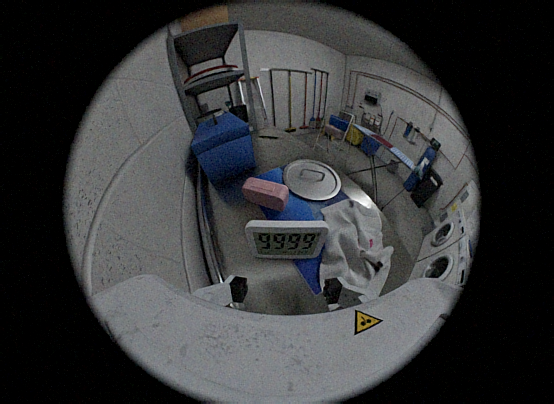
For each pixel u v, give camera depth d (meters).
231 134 0.338
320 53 0.918
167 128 0.253
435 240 0.459
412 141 1.001
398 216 1.168
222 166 0.415
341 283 0.067
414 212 1.136
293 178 0.428
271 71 1.195
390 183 1.570
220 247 0.301
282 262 0.271
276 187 0.309
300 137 2.566
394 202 1.319
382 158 1.987
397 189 1.473
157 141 0.194
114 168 0.059
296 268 0.257
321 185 0.400
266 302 0.216
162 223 0.169
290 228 0.203
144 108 0.108
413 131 0.861
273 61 1.048
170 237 0.180
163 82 0.158
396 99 0.790
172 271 0.140
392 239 0.255
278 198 0.298
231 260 0.280
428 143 0.626
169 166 0.254
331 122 1.423
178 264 0.167
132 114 0.073
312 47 0.790
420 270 0.481
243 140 0.375
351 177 1.679
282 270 0.260
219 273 0.231
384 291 0.172
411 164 0.600
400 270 0.188
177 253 0.180
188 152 0.452
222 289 0.065
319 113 2.320
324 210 0.341
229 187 0.433
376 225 0.265
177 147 0.331
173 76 0.231
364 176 1.687
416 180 1.132
